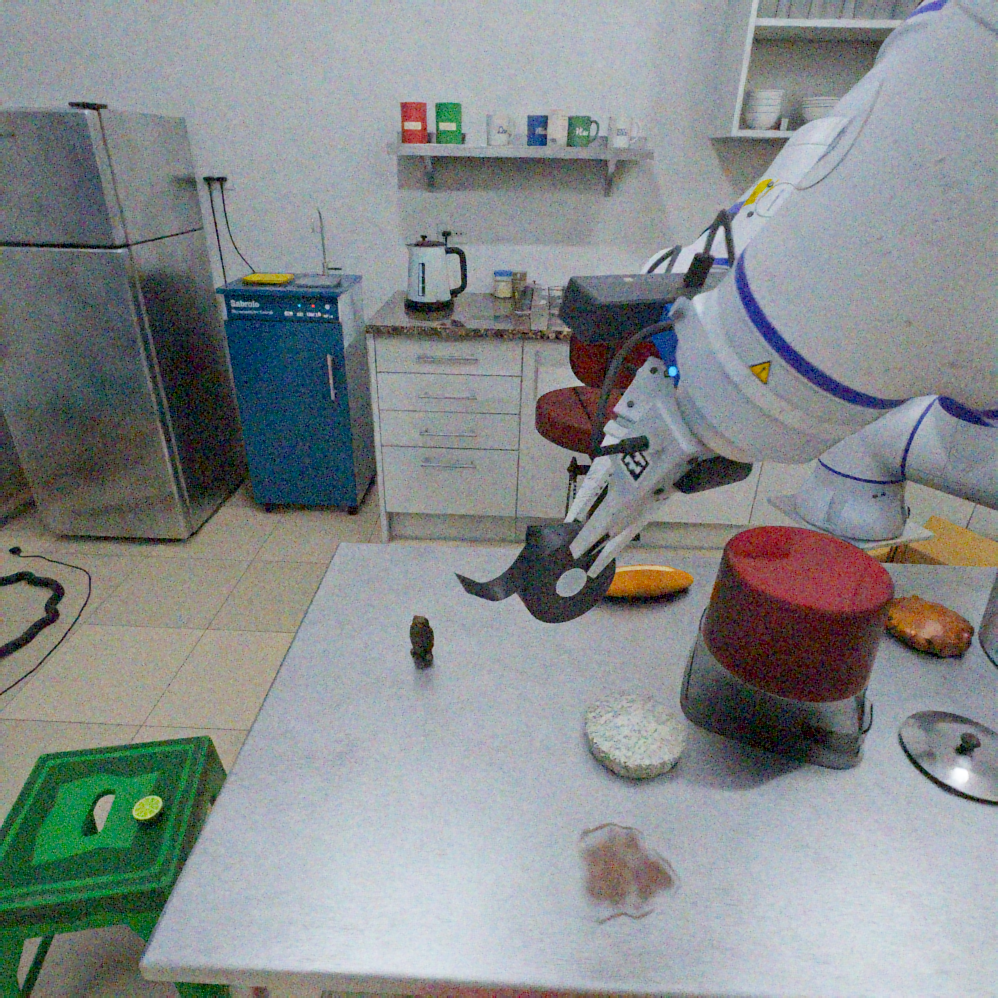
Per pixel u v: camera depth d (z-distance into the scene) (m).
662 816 0.723
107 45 2.314
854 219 0.234
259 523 2.698
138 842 0.975
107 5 2.261
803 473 2.353
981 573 1.164
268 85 2.351
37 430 2.310
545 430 1.834
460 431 2.331
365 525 2.701
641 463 0.365
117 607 2.191
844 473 1.221
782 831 0.710
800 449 0.308
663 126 2.361
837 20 1.965
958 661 0.958
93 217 1.976
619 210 2.494
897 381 0.263
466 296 2.578
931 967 0.593
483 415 2.299
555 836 0.700
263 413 2.534
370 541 2.591
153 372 2.224
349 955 0.592
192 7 2.254
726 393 0.302
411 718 0.841
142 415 2.268
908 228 0.222
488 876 0.660
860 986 0.578
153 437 2.305
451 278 2.633
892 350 0.250
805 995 0.572
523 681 0.904
